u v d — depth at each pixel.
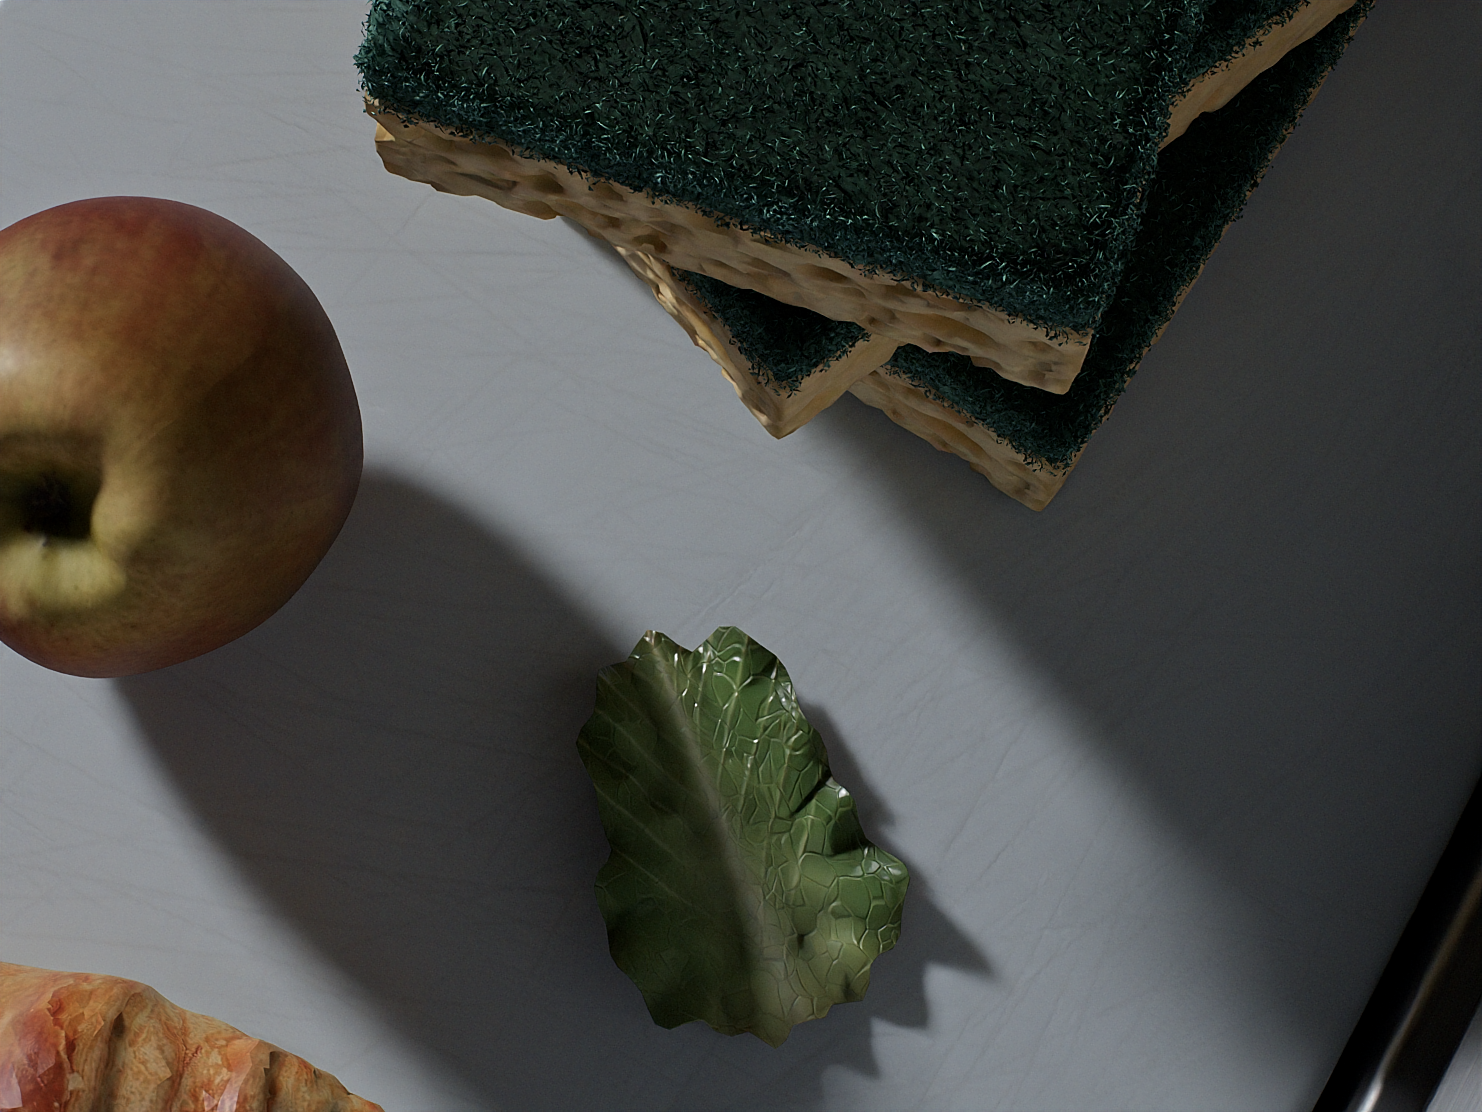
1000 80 0.325
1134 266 0.388
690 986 0.398
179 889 0.404
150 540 0.351
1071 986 0.401
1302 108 0.413
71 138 0.427
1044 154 0.323
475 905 0.403
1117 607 0.412
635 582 0.413
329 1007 0.400
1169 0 0.328
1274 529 0.415
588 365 0.420
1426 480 0.416
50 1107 0.365
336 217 0.425
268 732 0.408
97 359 0.351
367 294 0.422
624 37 0.326
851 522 0.415
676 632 0.412
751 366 0.359
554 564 0.414
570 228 0.424
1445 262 0.424
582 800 0.406
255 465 0.360
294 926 0.403
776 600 0.413
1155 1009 0.400
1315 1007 0.400
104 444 0.350
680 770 0.404
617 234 0.349
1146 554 0.414
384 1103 0.398
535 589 0.413
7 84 0.429
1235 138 0.391
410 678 0.410
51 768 0.407
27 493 0.358
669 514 0.415
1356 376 0.420
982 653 0.411
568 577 0.413
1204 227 0.388
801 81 0.325
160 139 0.427
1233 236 0.424
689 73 0.325
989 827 0.406
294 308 0.375
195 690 0.410
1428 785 0.407
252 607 0.373
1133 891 0.404
